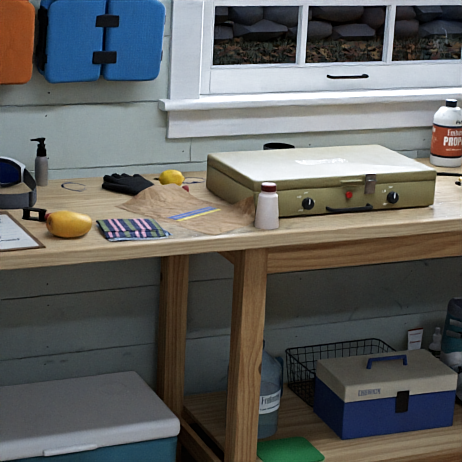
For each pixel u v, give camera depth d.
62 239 3.012
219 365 3.961
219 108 3.661
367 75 3.899
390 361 3.782
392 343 4.203
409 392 3.675
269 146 3.711
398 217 3.333
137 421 3.347
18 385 3.533
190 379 3.933
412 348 4.080
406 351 3.865
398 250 3.376
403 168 3.414
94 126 3.579
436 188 3.647
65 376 3.760
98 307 3.740
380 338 4.177
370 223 3.266
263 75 3.793
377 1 3.879
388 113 3.931
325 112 3.841
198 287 3.855
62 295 3.684
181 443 3.735
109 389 3.536
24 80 3.365
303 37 3.813
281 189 3.241
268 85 3.809
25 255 2.897
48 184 3.491
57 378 3.751
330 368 3.709
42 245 2.948
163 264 3.708
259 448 3.557
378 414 3.659
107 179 3.526
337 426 3.662
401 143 4.000
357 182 3.325
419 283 4.179
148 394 3.515
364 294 4.104
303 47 3.822
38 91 3.486
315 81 3.868
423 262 4.161
